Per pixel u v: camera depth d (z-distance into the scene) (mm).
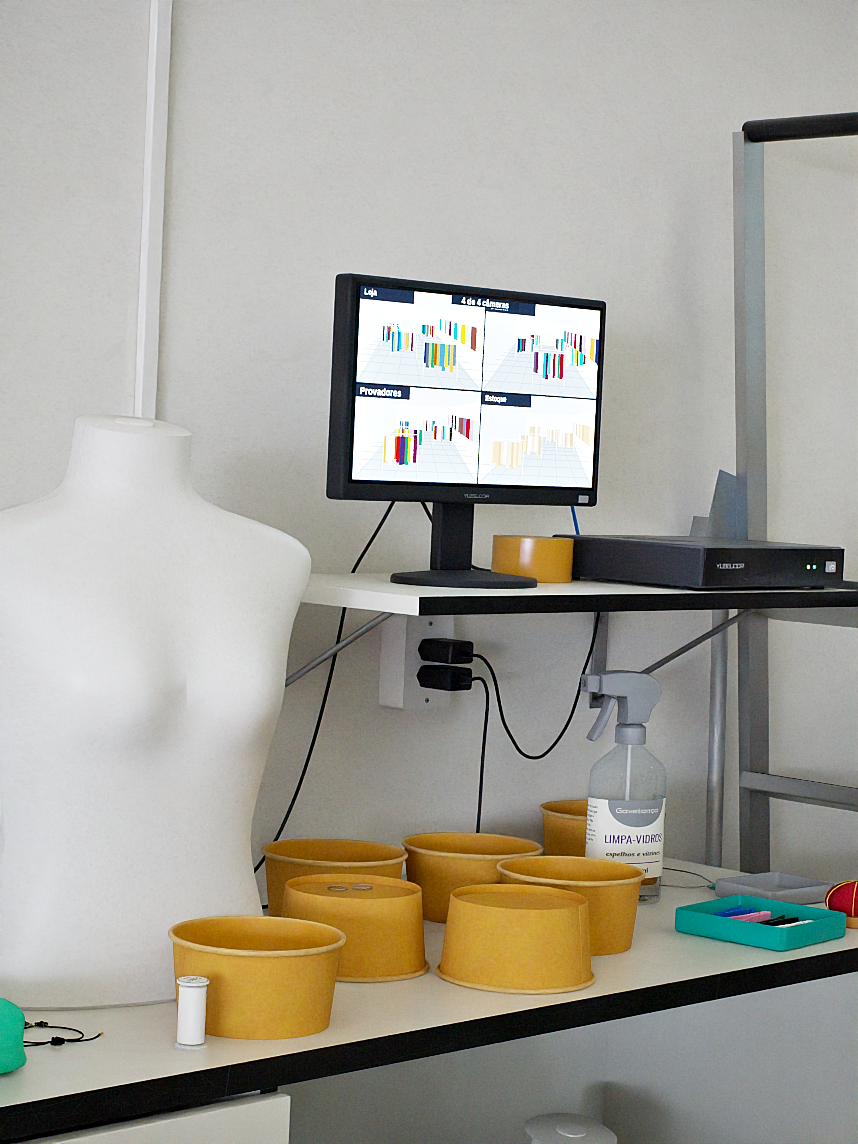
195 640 2083
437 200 2751
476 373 2513
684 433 3083
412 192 2723
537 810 2938
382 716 2746
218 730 2090
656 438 3045
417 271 2737
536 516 2901
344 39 2637
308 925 2098
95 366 2435
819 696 3321
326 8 2616
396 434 2444
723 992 2327
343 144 2646
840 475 3321
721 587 2624
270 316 2591
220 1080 1890
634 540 2665
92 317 2428
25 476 2385
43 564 2034
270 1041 1977
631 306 2995
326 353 2650
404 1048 2030
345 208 2655
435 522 2535
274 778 2639
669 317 3047
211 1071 1883
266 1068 1923
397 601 2307
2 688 2035
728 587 2634
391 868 2439
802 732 3300
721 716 3090
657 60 2998
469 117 2778
